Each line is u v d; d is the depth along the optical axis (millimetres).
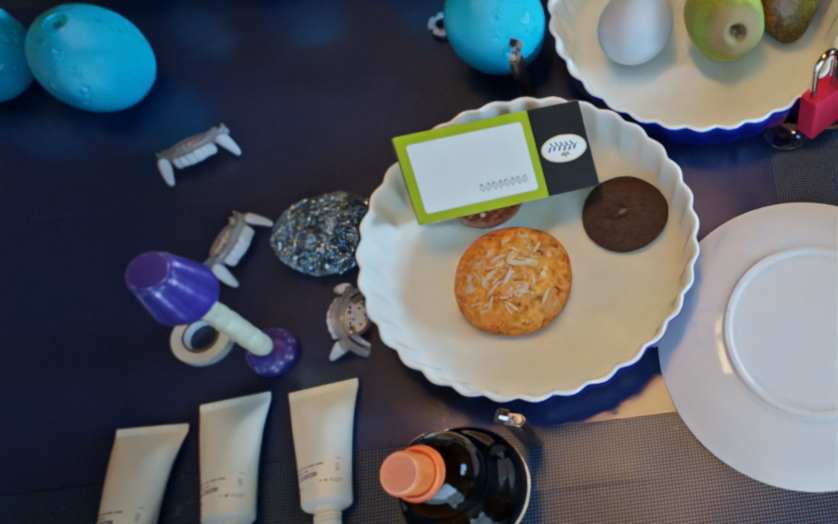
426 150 627
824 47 755
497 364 644
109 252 676
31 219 685
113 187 698
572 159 651
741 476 625
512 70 676
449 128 627
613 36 701
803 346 642
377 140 722
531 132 640
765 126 706
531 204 696
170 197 696
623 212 675
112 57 664
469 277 647
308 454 592
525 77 692
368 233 640
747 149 730
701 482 623
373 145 720
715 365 636
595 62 751
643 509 614
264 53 751
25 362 641
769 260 663
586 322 658
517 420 558
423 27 767
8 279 665
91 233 682
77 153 708
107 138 715
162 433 619
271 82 740
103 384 636
